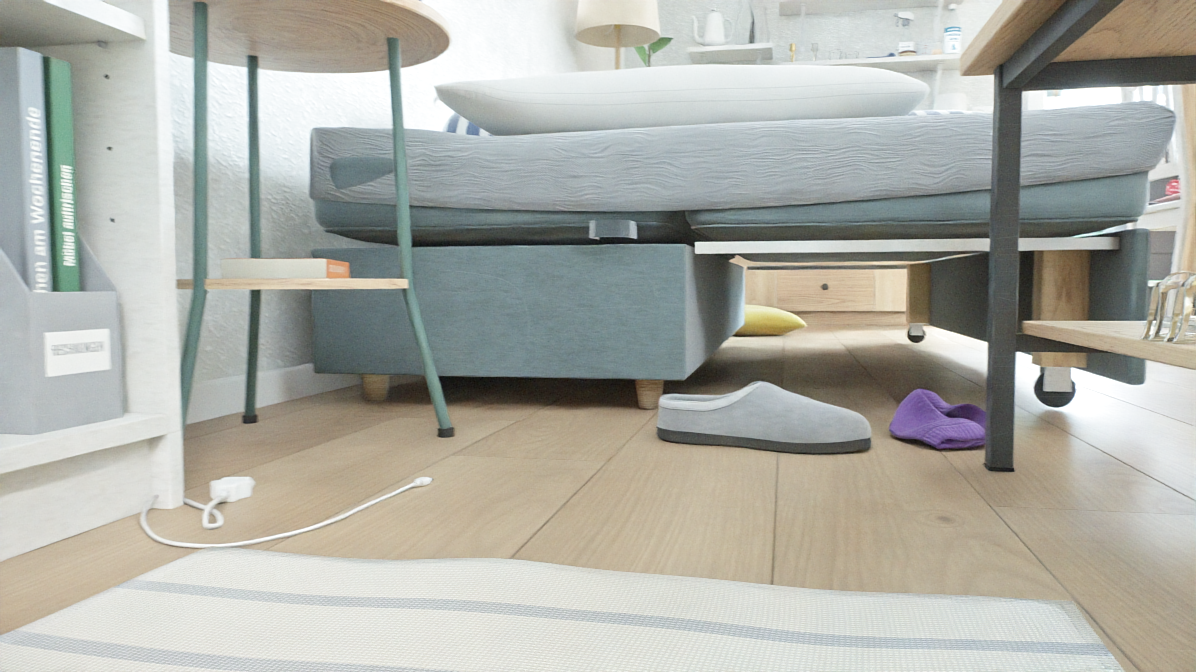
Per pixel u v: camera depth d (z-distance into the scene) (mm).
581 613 527
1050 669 444
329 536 715
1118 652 487
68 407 718
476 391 1682
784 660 463
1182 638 505
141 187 788
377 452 1072
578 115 1406
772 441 1068
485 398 1579
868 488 877
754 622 512
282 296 1548
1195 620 532
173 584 580
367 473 953
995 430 952
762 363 2250
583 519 765
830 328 3976
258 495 855
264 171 1492
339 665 463
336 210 1443
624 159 1333
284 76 1548
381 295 1446
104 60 788
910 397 1178
